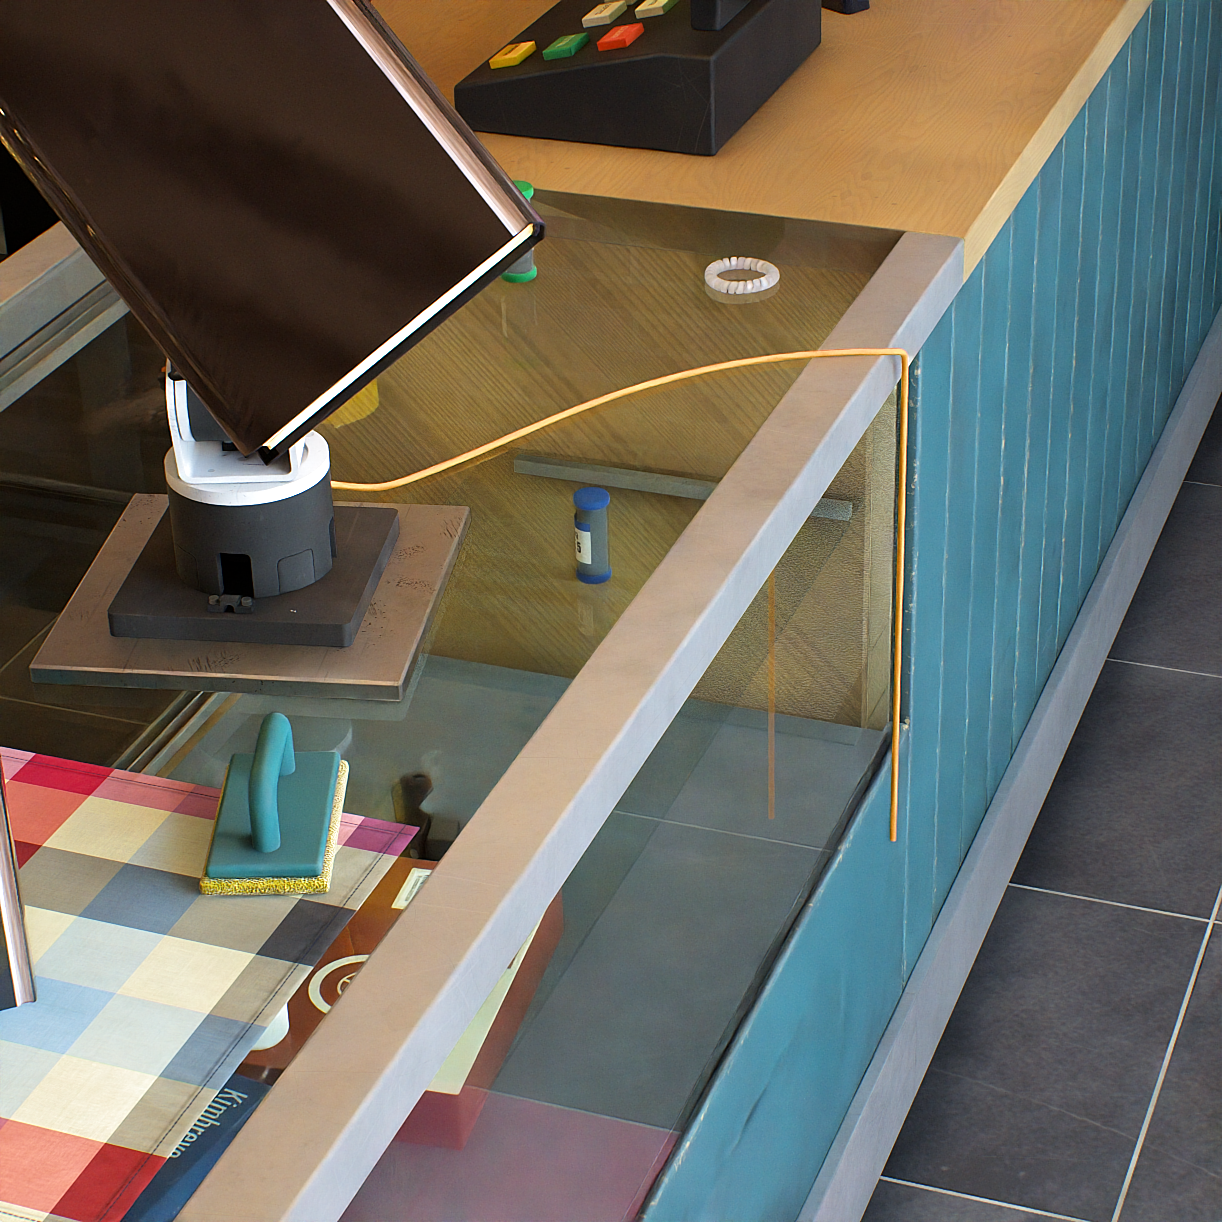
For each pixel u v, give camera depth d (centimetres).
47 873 143.8
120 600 163.0
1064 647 304.7
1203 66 338.0
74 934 139.2
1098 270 291.7
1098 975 290.5
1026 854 309.7
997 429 255.3
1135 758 325.9
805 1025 220.2
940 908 263.7
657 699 159.2
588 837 151.4
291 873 141.2
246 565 166.2
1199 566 365.1
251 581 164.5
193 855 144.9
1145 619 353.6
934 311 208.5
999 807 278.2
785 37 243.7
